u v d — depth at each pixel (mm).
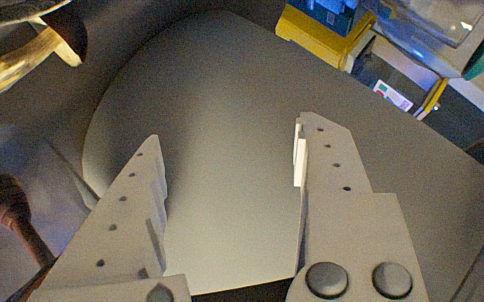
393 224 52
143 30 189
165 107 180
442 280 130
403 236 50
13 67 113
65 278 57
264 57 191
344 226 53
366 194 58
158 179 96
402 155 159
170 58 189
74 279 57
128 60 195
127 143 187
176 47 193
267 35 217
